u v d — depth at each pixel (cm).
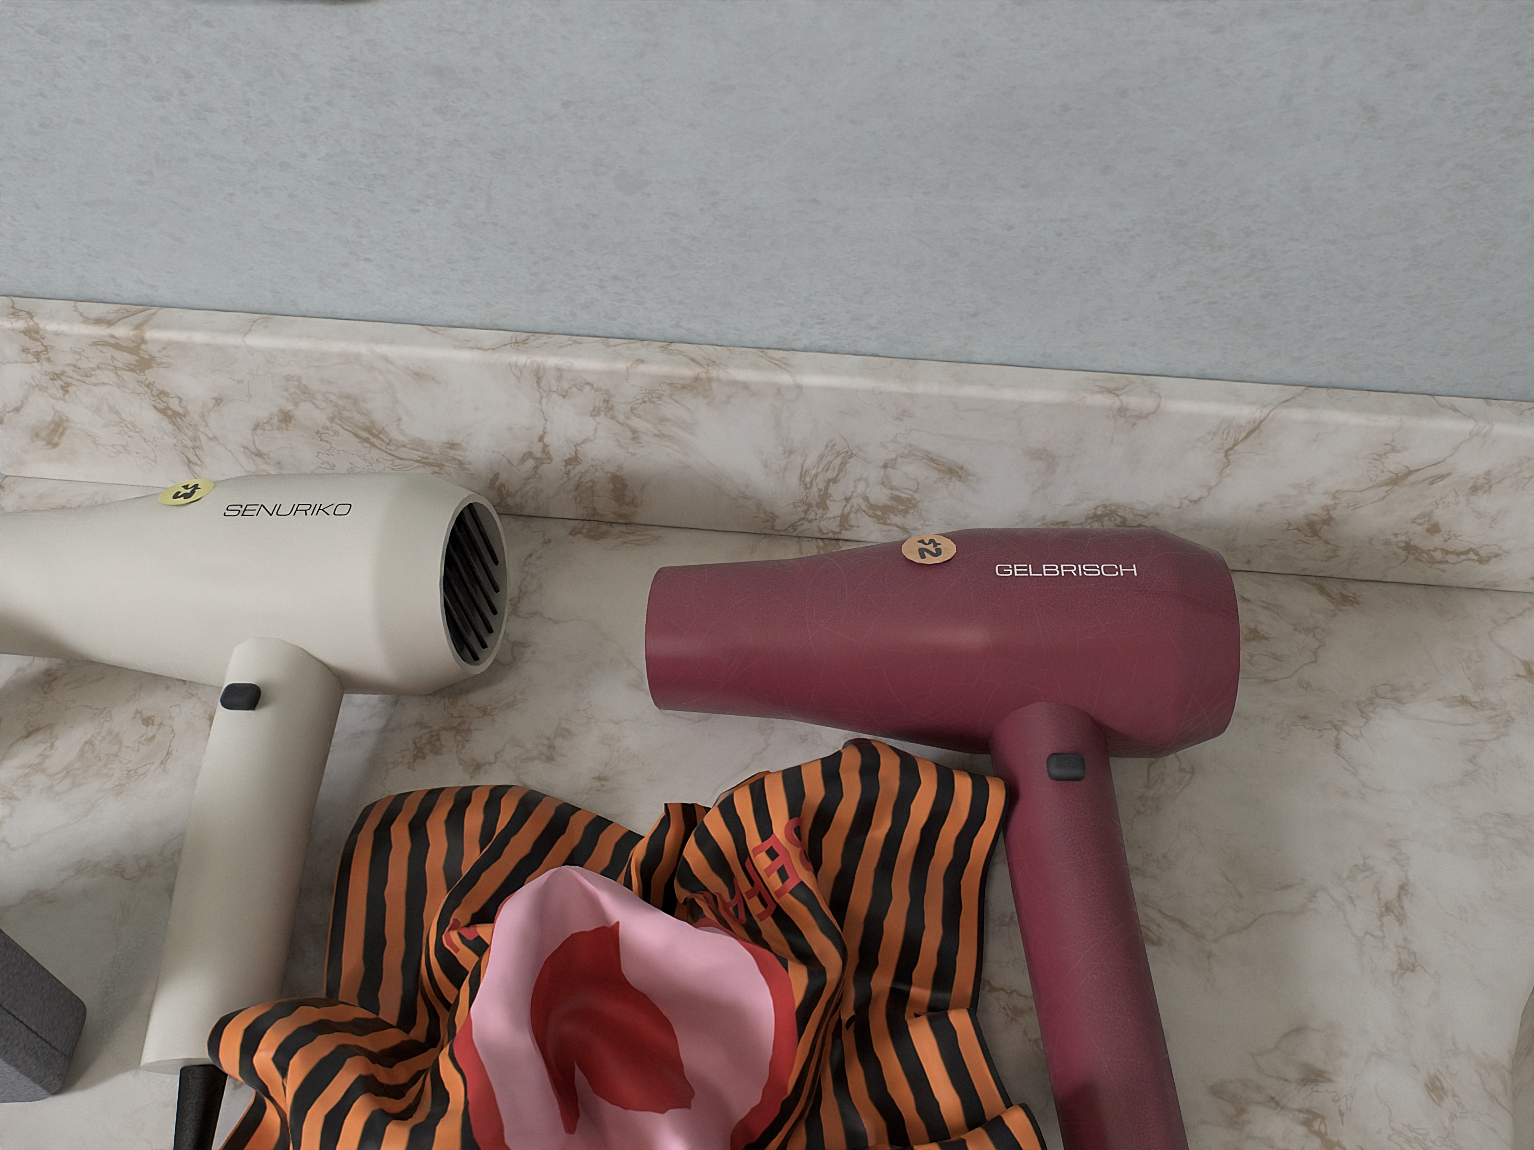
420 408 45.4
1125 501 45.8
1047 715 36.1
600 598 46.7
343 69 37.4
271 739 35.6
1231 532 46.5
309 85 37.9
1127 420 42.7
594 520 49.4
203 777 35.2
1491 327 40.8
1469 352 41.6
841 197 39.2
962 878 35.5
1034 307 41.8
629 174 39.3
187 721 42.1
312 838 38.9
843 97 36.6
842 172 38.5
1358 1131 33.1
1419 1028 35.2
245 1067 27.4
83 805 39.6
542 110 37.8
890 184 38.7
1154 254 39.8
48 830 38.9
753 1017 30.2
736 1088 31.6
